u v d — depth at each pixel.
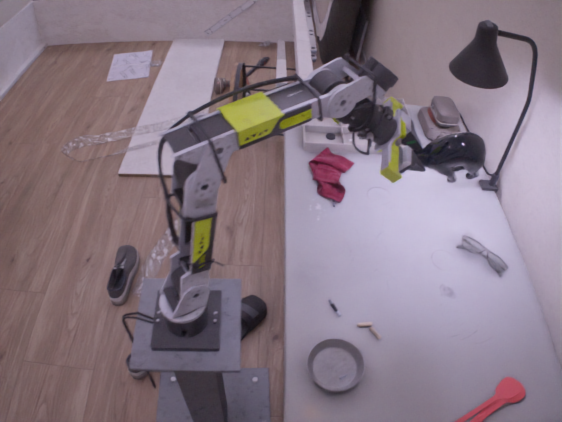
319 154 1.249
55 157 2.346
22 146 2.409
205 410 1.217
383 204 1.141
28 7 3.003
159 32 3.318
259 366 1.591
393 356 0.849
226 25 3.287
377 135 0.744
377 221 1.099
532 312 0.923
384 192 1.172
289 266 0.993
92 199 2.134
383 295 0.949
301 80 0.668
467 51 0.792
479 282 0.979
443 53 1.642
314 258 1.011
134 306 1.735
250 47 3.317
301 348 0.856
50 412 1.400
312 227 1.076
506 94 1.164
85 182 2.215
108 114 2.641
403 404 0.779
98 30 3.278
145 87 2.866
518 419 0.749
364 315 0.913
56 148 2.401
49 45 3.345
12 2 3.058
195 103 2.705
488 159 1.287
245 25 3.288
